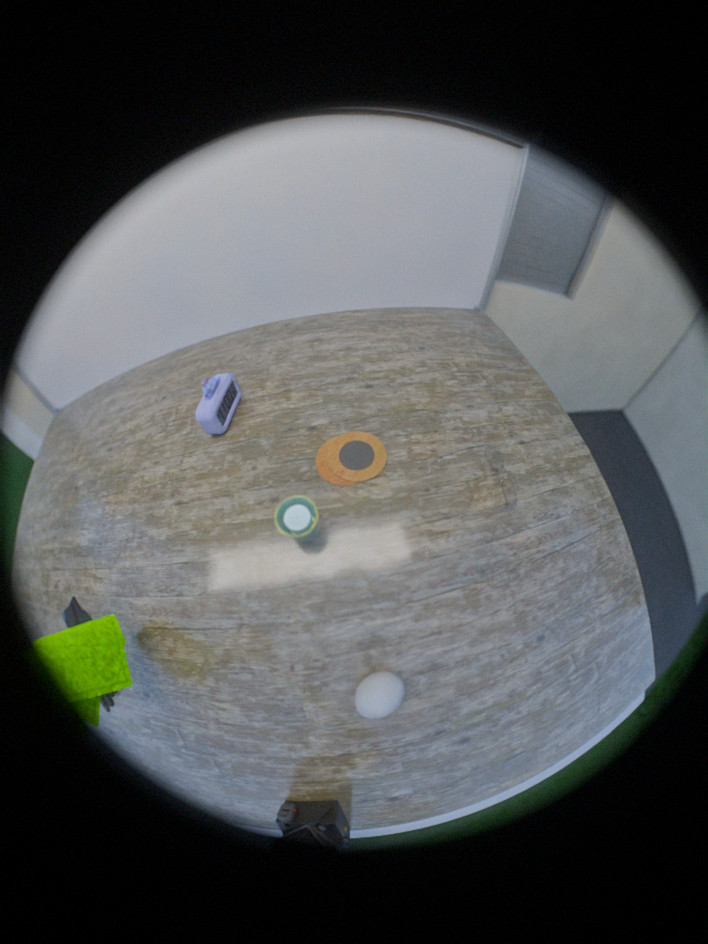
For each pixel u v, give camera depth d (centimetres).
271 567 40.1
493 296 78.9
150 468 47.7
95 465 47.7
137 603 34.4
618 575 38.5
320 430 52.5
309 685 31.6
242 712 28.1
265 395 57.0
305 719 28.7
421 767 24.4
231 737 25.4
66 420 56.5
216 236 41.7
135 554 38.8
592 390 143.4
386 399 56.7
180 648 32.0
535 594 38.2
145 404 57.1
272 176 31.3
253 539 42.0
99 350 52.8
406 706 30.3
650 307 71.6
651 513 129.0
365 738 27.5
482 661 33.4
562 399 149.1
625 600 35.7
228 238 43.6
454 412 55.7
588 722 24.2
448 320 74.9
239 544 41.5
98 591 33.8
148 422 53.9
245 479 47.1
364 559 41.3
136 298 46.1
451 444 51.7
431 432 52.9
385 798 21.0
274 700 29.9
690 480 109.1
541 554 41.5
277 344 66.5
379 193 41.2
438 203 44.5
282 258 54.2
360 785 22.6
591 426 163.2
